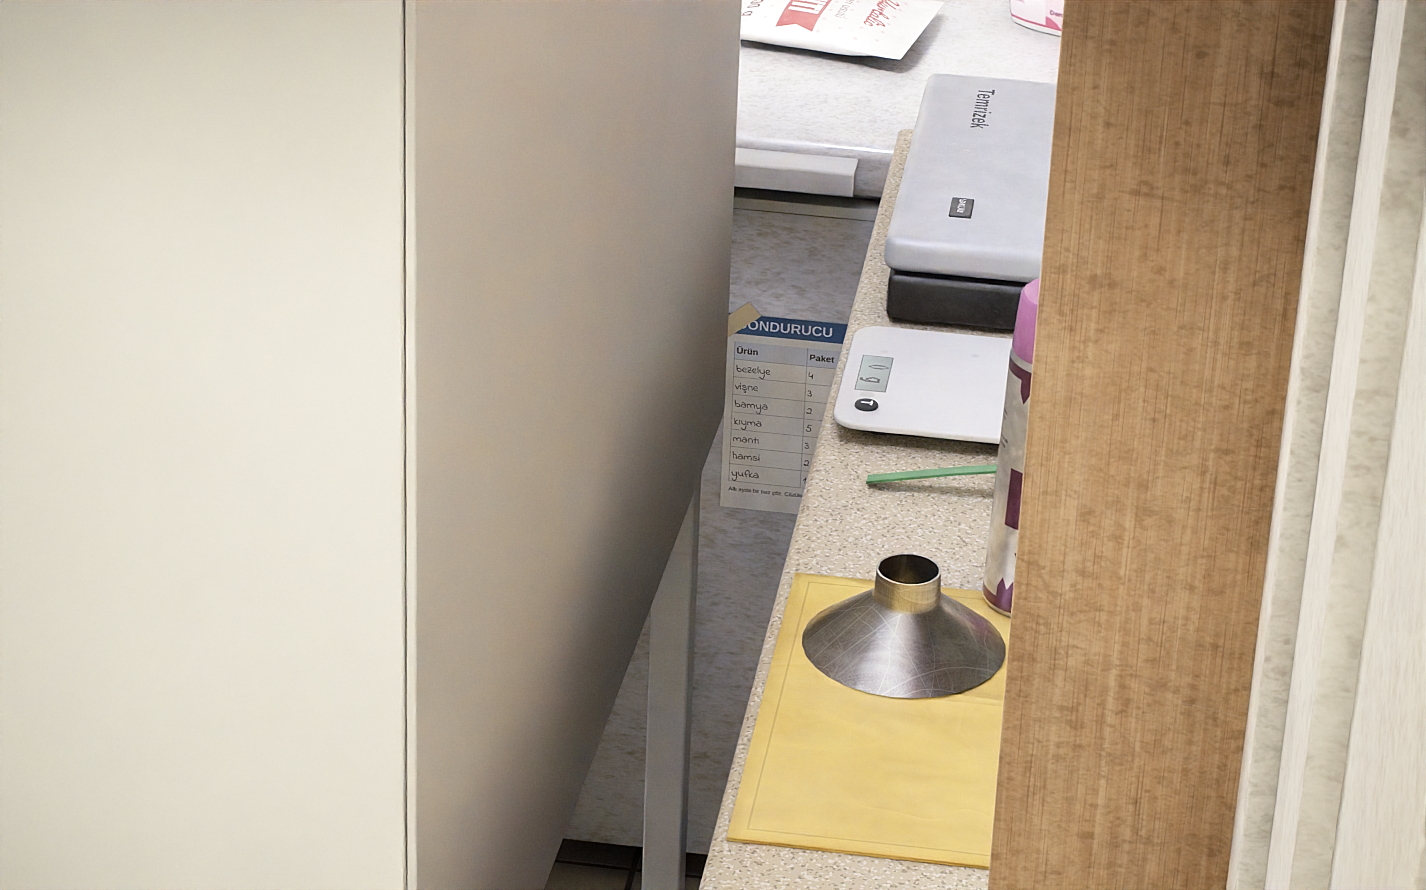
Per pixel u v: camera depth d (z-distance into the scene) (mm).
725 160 3077
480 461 2226
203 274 2013
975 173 3150
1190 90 1839
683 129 2841
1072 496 1953
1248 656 1983
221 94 1961
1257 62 1827
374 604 2092
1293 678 1780
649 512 2893
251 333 2025
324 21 1932
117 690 2148
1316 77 1827
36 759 2181
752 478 3684
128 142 1983
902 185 3130
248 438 2056
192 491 2077
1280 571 1778
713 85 2965
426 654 2138
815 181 3485
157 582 2109
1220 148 1851
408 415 2039
